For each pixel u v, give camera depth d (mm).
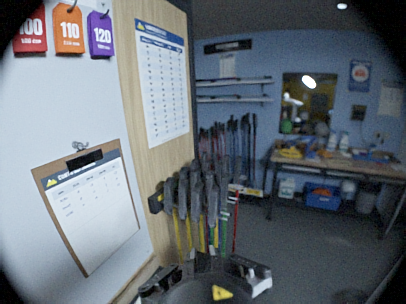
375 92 1608
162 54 589
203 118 2727
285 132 2159
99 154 384
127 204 495
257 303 1259
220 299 91
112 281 488
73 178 341
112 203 445
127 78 489
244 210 2443
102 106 406
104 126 420
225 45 2179
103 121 415
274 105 2210
